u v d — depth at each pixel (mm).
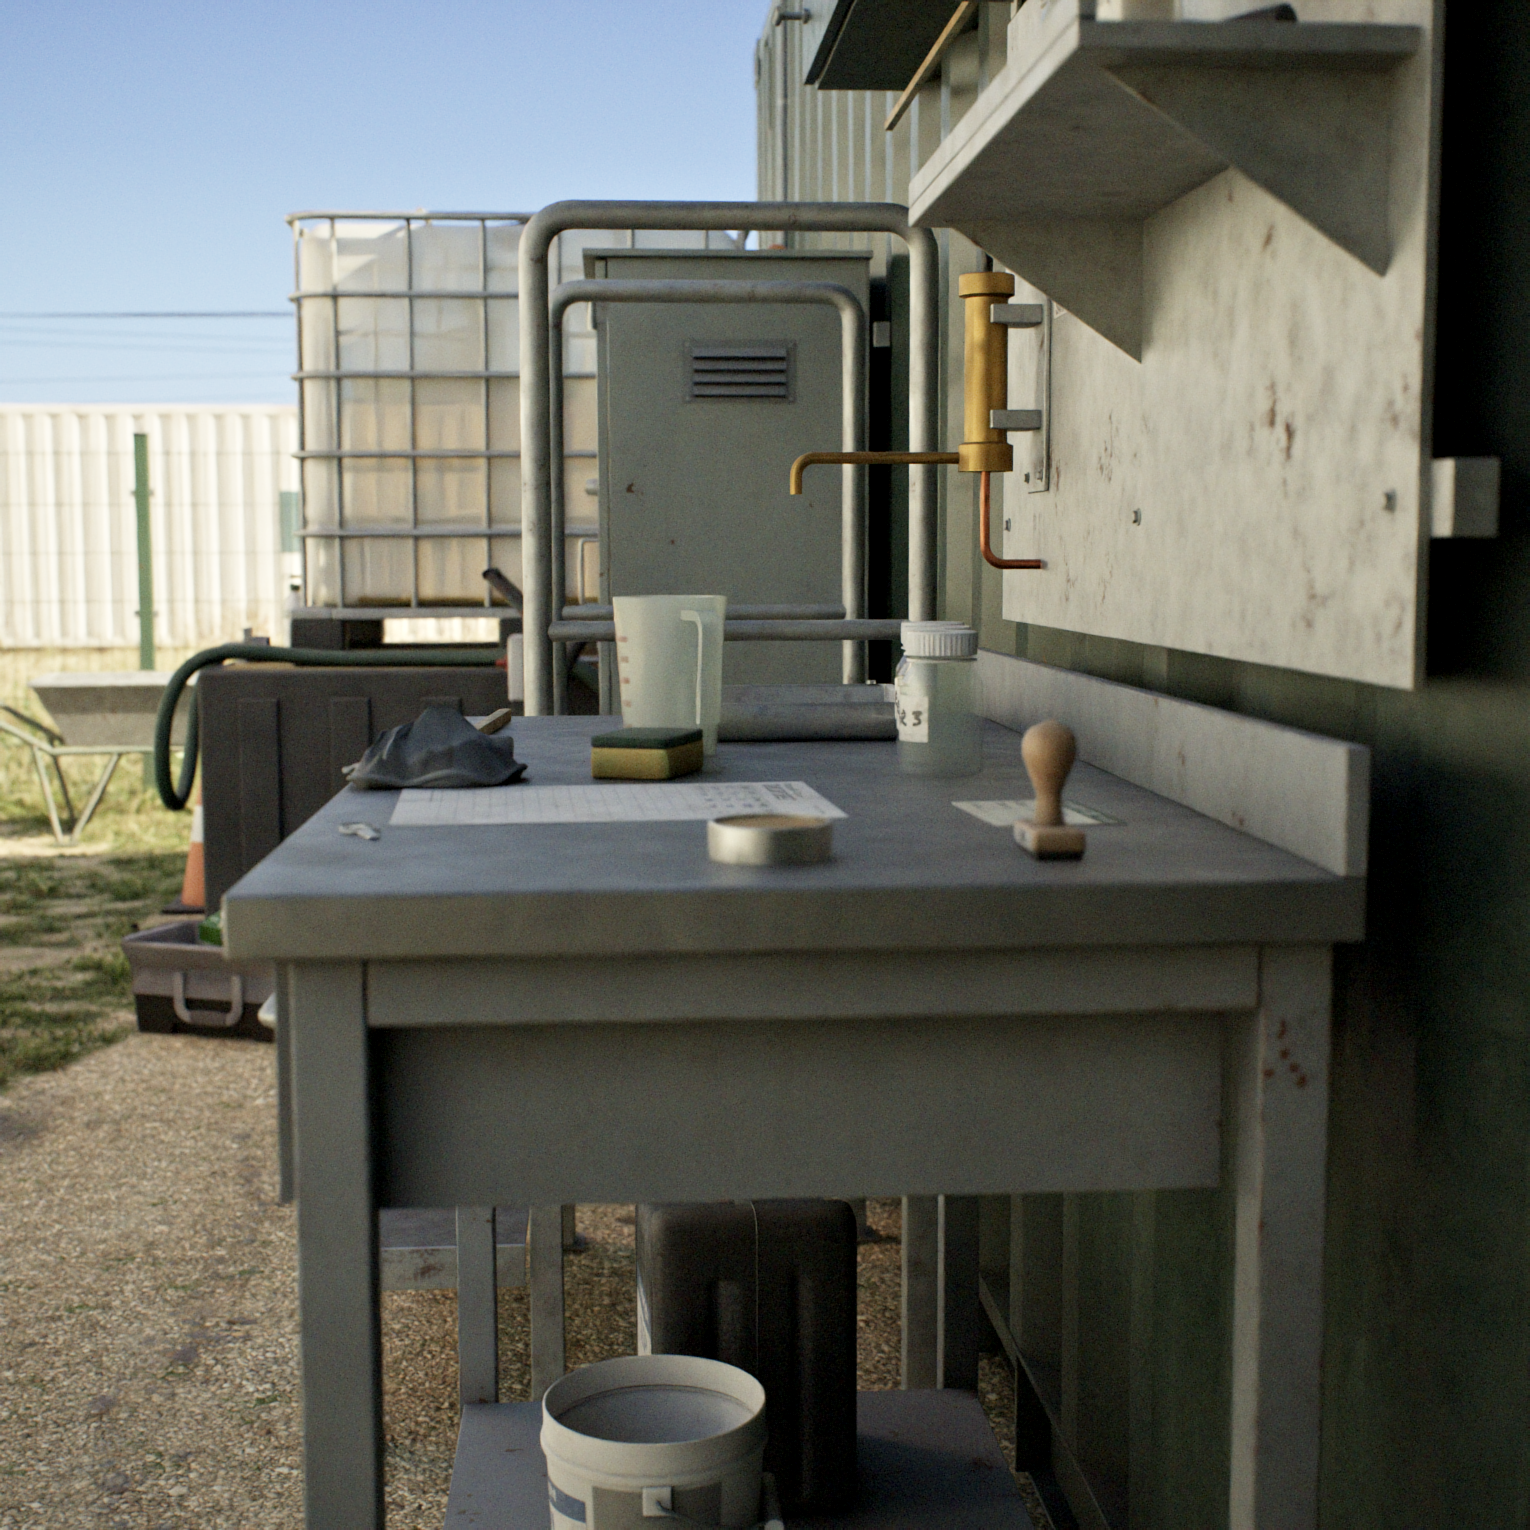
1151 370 1613
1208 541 1464
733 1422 1815
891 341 3356
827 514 3375
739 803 1434
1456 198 1132
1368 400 1153
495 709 5243
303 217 5214
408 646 6298
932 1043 1154
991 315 1984
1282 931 1104
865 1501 1986
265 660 5259
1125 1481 2023
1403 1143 1207
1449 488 1063
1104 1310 2035
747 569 3374
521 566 5368
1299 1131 1137
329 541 5326
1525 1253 1130
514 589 5072
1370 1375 1267
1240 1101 1169
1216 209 1436
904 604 3366
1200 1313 1731
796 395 3352
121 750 7687
